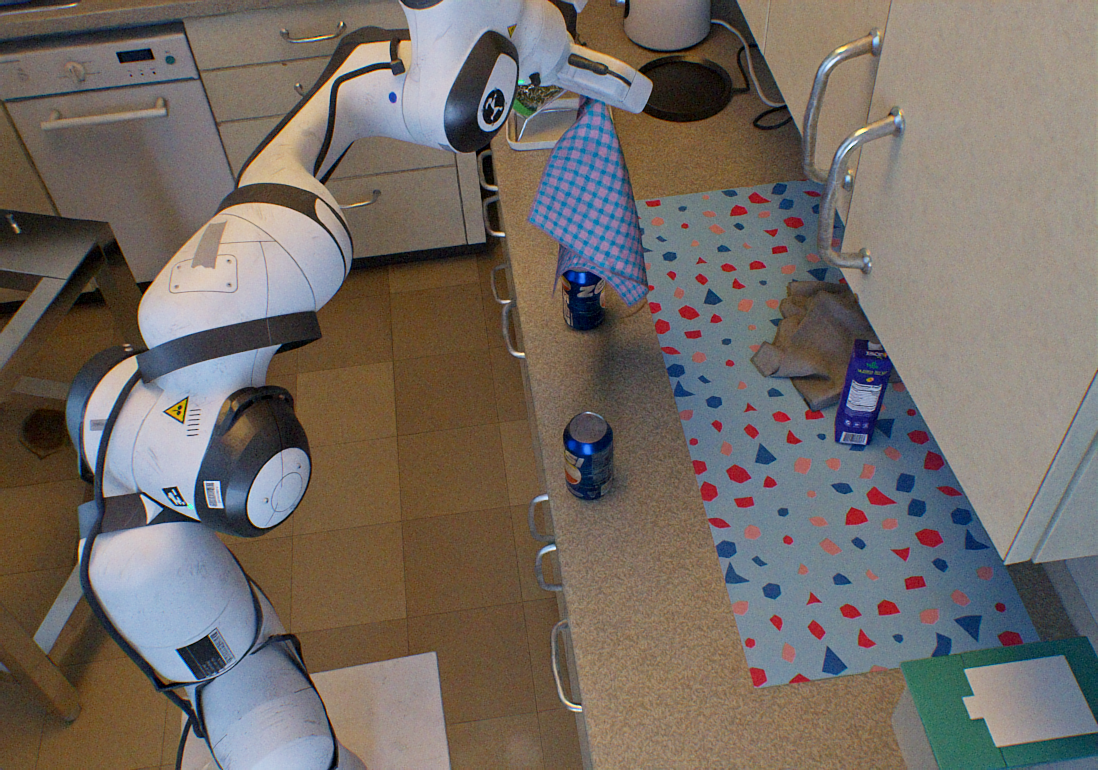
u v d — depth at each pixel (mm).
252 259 826
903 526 1369
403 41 1008
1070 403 599
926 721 947
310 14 2392
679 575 1343
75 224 2070
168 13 2329
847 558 1343
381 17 2419
